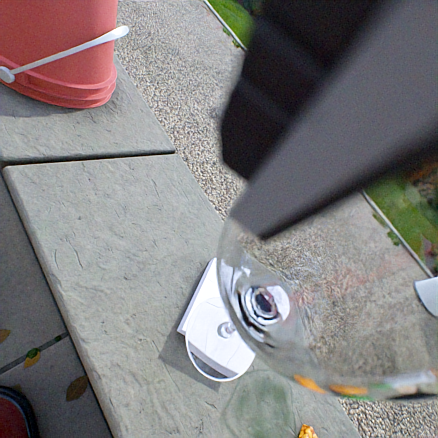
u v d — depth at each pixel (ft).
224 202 3.611
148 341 0.723
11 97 0.905
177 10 7.702
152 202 1.024
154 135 1.278
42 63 0.820
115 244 0.829
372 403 3.099
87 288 0.706
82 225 0.799
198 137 4.198
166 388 0.684
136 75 4.133
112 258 0.796
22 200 0.735
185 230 1.045
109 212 0.882
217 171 3.960
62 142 0.926
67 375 1.809
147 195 1.029
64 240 0.741
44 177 0.813
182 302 0.855
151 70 4.538
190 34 7.122
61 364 1.823
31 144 0.848
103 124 1.105
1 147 0.783
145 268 0.844
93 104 1.124
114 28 0.973
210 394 0.742
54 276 0.677
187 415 0.678
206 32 8.277
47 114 0.957
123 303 0.741
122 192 0.963
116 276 0.772
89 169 0.933
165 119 3.911
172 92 4.543
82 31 0.839
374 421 2.949
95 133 1.048
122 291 0.758
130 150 1.117
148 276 0.834
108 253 0.798
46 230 0.727
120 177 0.998
